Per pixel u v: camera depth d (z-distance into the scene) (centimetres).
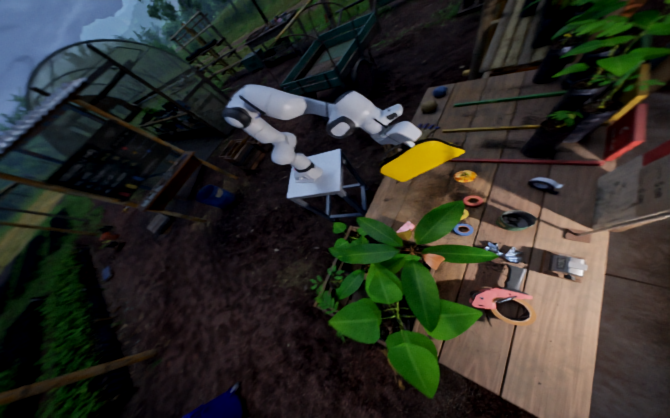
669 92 126.5
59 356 260.6
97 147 193.9
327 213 180.1
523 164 78.3
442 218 44.6
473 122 97.6
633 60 52.4
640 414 79.8
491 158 85.0
